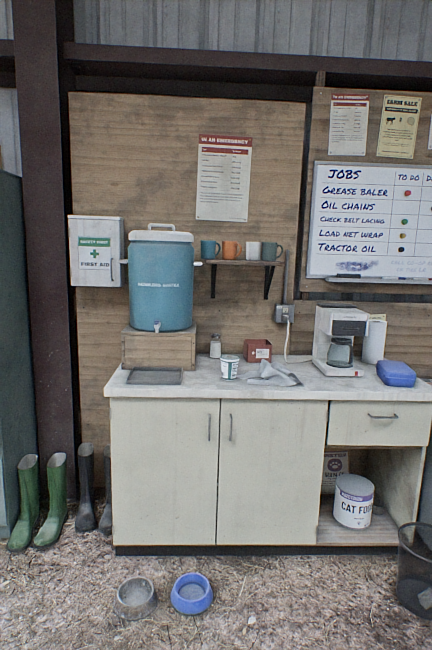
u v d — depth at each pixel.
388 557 2.034
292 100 2.276
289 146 2.136
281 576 1.895
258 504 1.894
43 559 1.953
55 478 2.115
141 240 1.886
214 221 2.197
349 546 2.029
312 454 1.854
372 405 1.818
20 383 2.137
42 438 2.317
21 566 1.907
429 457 1.968
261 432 1.822
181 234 1.896
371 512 2.207
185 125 2.096
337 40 2.239
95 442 2.425
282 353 2.361
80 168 2.117
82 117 2.069
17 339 2.090
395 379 1.842
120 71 2.154
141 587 1.791
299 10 2.202
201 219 2.191
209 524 1.905
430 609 1.739
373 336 2.193
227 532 1.917
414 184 2.196
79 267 2.097
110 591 1.785
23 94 1.961
